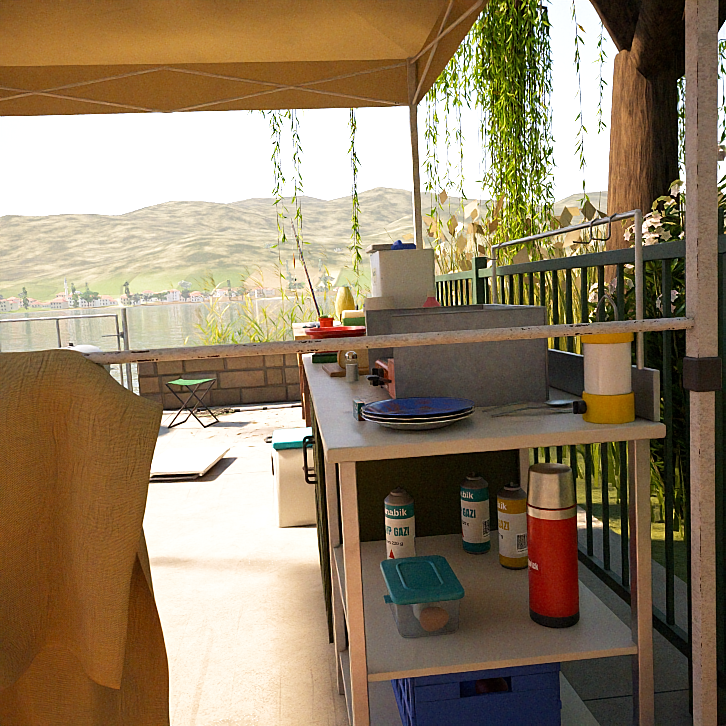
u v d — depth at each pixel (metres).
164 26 2.697
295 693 1.865
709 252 0.996
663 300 1.728
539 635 1.300
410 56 3.056
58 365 0.907
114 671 0.912
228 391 6.959
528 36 7.314
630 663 1.926
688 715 1.688
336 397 1.695
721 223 1.529
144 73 2.966
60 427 0.916
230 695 1.872
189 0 2.590
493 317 1.437
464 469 1.843
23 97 2.929
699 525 1.040
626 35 4.711
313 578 2.610
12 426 0.880
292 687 1.894
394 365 1.425
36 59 2.869
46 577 0.957
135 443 0.915
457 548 1.753
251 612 2.357
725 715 1.642
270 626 2.249
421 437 1.185
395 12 2.631
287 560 2.802
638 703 1.257
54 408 0.910
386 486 1.825
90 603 0.904
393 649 1.277
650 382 1.213
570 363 1.554
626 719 1.684
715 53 0.970
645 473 1.213
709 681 1.063
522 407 1.421
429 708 1.356
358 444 1.156
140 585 1.025
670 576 1.789
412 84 3.040
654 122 4.683
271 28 2.770
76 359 0.919
